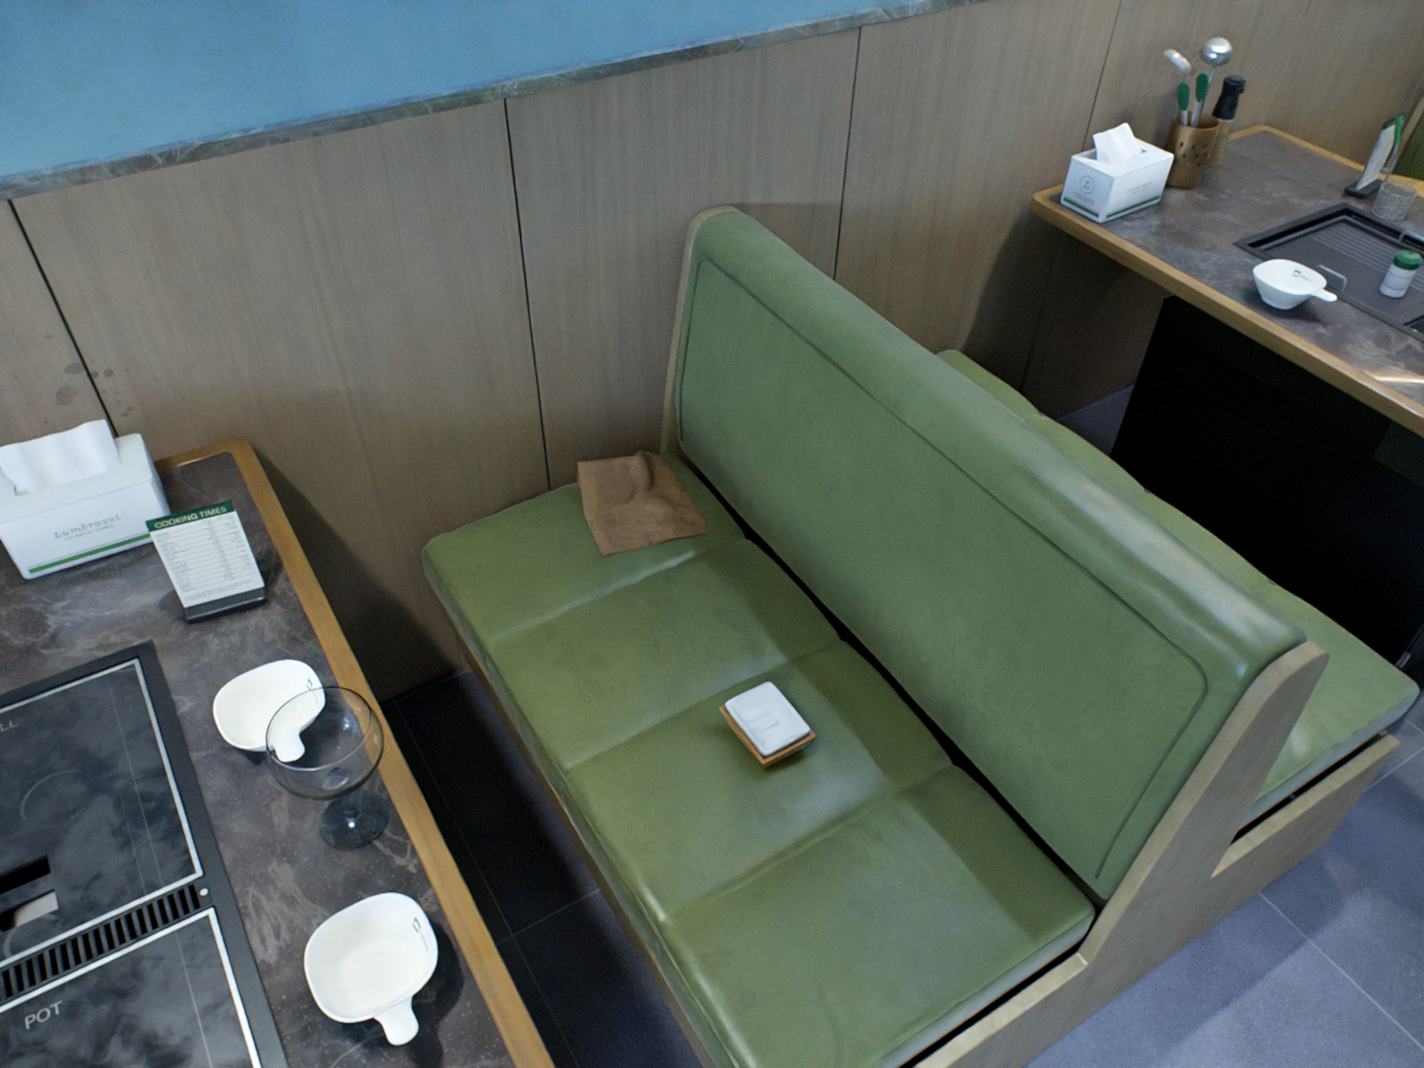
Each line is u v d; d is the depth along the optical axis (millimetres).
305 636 1396
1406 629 2210
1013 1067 1688
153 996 1056
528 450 2054
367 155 1556
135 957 1084
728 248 1850
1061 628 1402
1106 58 2264
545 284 1851
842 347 1648
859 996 1387
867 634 1797
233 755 1261
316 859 1165
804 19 1834
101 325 1499
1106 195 2234
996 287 2526
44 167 1367
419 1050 1023
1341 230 2307
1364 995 1841
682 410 2112
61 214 1391
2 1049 1017
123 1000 1053
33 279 1419
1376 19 2703
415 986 1039
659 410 2177
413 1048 1024
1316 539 2317
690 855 1535
